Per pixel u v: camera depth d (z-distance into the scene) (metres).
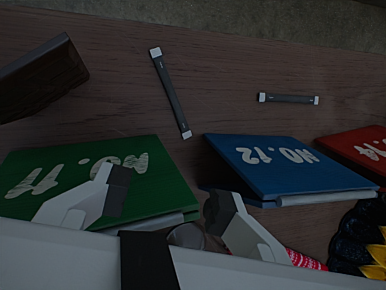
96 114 0.254
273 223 0.380
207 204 0.122
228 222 0.111
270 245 0.094
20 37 0.219
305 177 0.232
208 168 0.317
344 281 0.081
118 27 0.246
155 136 0.272
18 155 0.224
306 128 0.367
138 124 0.273
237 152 0.261
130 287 0.051
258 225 0.104
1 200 0.165
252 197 0.214
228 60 0.298
